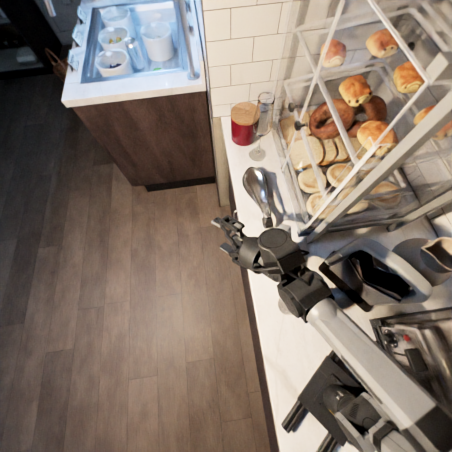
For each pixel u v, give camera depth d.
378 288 0.555
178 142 1.380
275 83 0.720
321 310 0.336
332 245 0.739
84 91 1.053
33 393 1.327
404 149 0.324
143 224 1.727
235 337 1.414
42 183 1.895
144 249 1.650
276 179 0.842
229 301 1.497
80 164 1.961
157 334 1.431
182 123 1.252
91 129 1.207
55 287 1.561
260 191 0.819
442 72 0.231
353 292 0.667
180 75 1.079
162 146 1.392
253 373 1.338
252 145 0.906
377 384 0.264
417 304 0.664
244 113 0.808
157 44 1.190
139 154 1.428
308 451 0.544
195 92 1.093
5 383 1.350
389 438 0.357
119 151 1.380
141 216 1.753
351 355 0.292
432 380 0.462
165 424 1.256
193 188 1.839
